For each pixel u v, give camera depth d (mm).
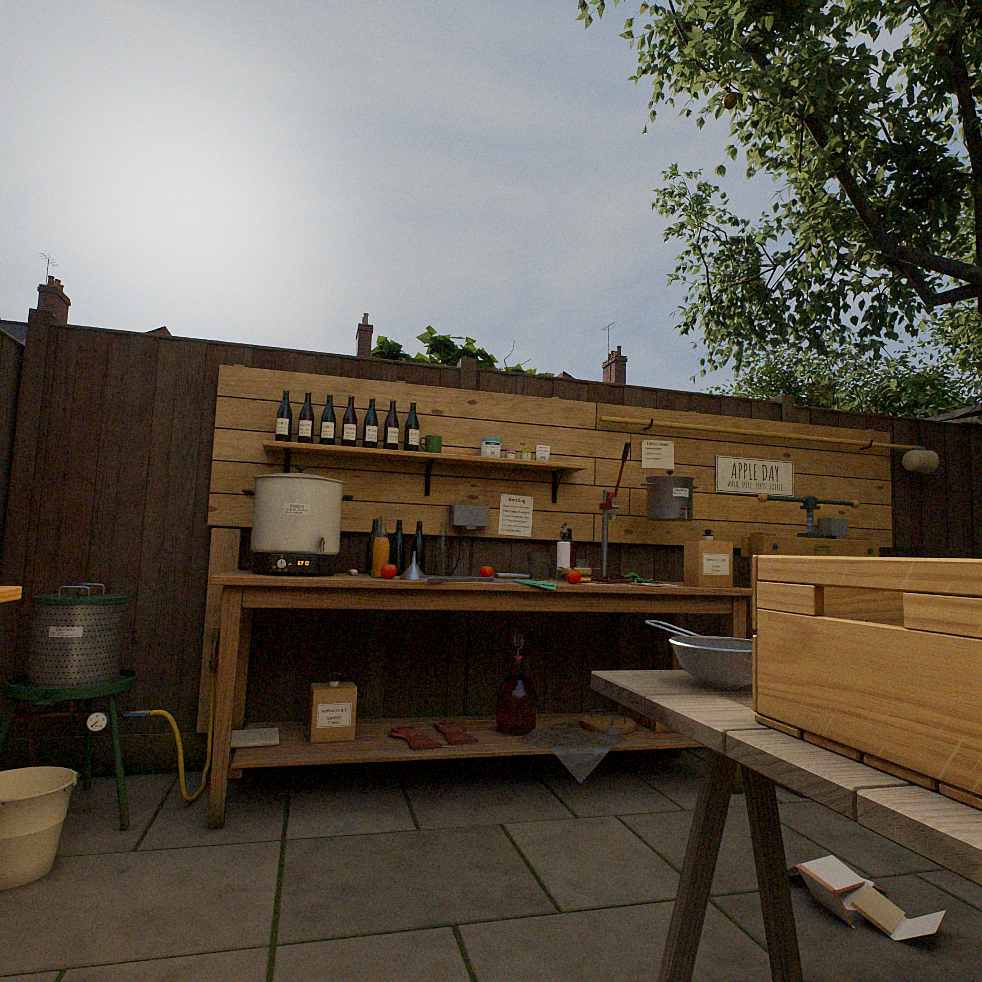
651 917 1784
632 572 3207
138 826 2242
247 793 2570
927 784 568
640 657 3443
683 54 3404
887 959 1634
